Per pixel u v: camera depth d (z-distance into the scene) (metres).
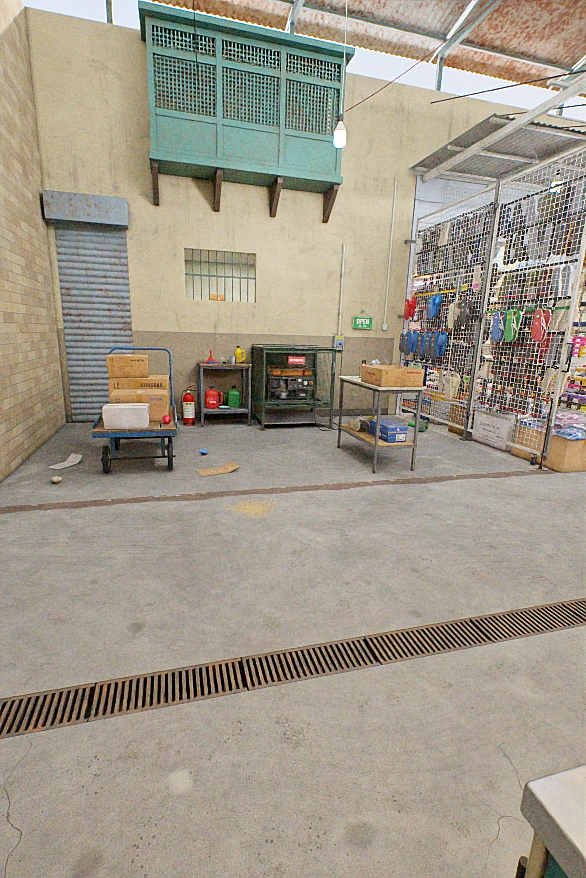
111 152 4.805
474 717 1.375
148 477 3.491
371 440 3.860
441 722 1.353
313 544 2.468
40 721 1.316
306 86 5.137
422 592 2.037
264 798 1.117
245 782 1.156
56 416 4.920
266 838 1.029
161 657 1.586
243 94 4.662
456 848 1.021
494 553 2.427
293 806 1.101
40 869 0.958
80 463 3.794
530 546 2.522
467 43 5.453
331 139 4.995
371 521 2.795
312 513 2.891
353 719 1.354
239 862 0.981
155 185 4.805
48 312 4.754
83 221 4.709
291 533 2.594
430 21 5.155
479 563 2.315
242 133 4.747
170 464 3.601
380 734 1.306
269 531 2.612
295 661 1.587
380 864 0.986
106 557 2.261
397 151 5.631
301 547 2.429
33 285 4.258
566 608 1.969
